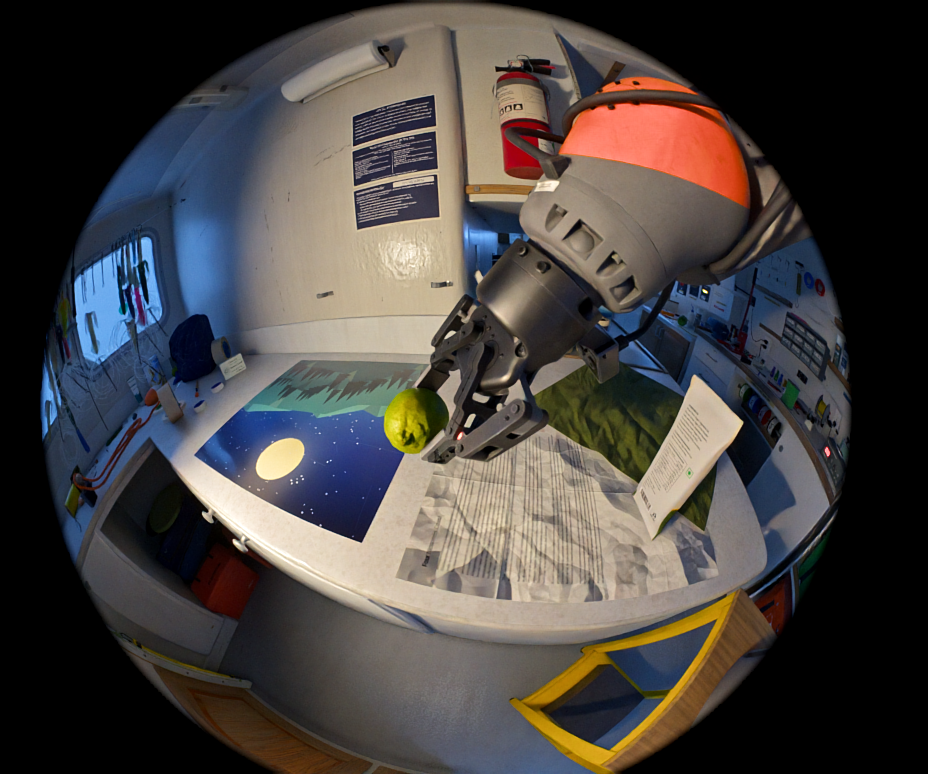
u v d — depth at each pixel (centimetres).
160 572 36.0
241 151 32.0
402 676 56.7
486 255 96.3
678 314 189.5
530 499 29.1
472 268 63.1
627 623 14.2
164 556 45.7
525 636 37.9
